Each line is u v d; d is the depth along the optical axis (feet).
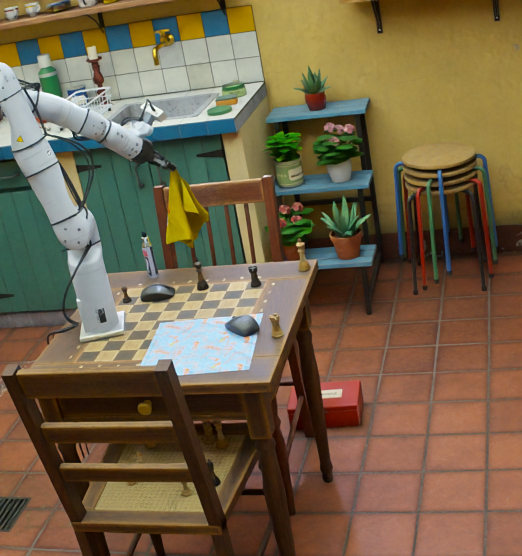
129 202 13.086
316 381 9.204
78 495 7.311
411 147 13.636
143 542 9.355
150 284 9.016
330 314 13.191
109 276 9.372
